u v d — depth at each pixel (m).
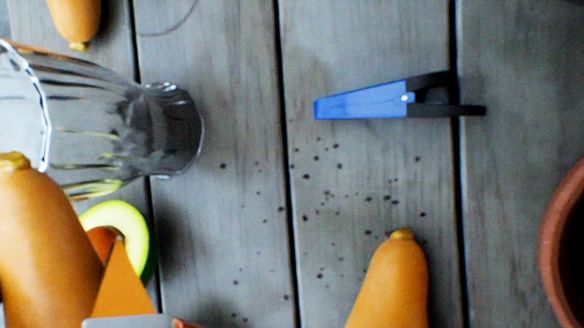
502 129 0.409
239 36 0.460
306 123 0.450
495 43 0.405
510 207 0.412
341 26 0.435
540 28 0.396
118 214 0.477
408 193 0.432
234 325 0.487
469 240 0.422
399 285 0.405
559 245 0.325
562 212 0.303
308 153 0.452
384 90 0.401
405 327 0.400
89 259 0.263
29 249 0.253
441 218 0.427
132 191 0.504
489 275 0.421
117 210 0.478
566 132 0.397
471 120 0.414
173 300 0.502
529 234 0.410
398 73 0.426
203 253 0.489
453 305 0.430
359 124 0.438
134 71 0.493
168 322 0.210
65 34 0.480
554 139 0.400
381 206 0.439
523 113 0.404
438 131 0.421
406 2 0.420
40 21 0.515
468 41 0.410
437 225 0.428
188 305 0.498
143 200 0.501
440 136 0.421
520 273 0.414
